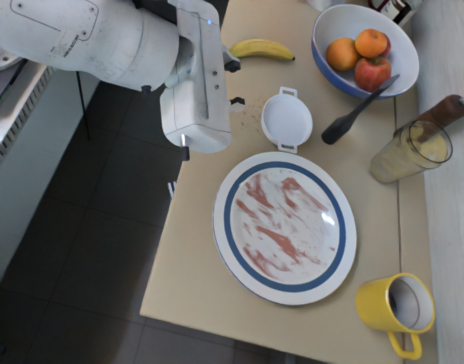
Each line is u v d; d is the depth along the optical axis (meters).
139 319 1.219
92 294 1.224
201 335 1.236
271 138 0.755
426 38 0.963
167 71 0.398
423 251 0.727
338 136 0.763
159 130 1.553
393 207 0.759
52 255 1.252
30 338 1.134
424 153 0.728
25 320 1.152
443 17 0.918
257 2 0.956
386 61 0.810
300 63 0.889
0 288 1.177
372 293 0.609
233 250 0.622
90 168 1.417
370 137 0.830
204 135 0.417
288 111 0.809
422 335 0.651
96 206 1.356
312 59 0.904
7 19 0.295
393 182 0.788
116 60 0.363
